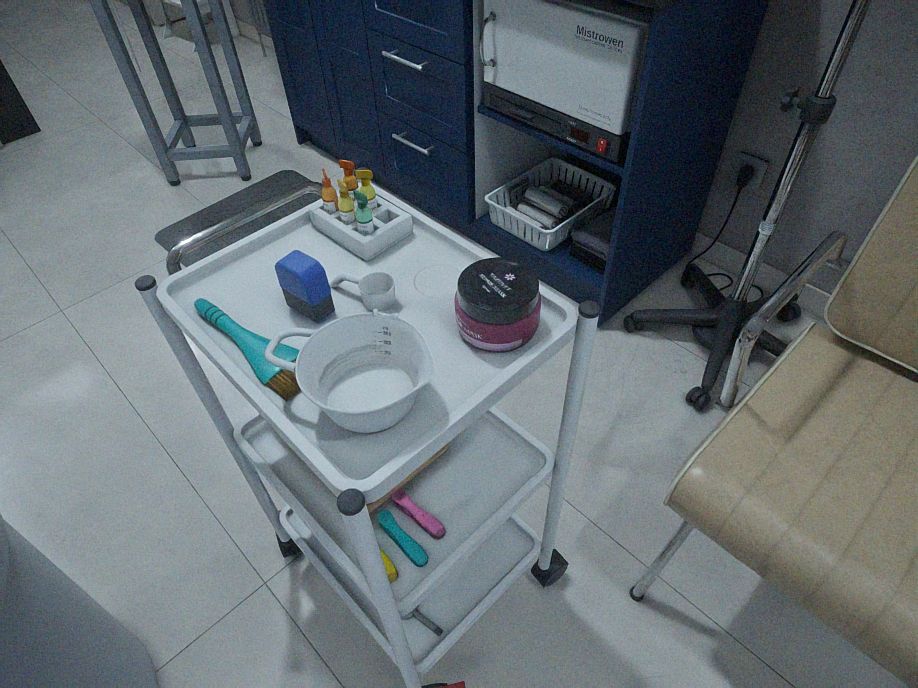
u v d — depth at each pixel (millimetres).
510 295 634
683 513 922
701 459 905
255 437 970
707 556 1280
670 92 1295
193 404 1607
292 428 587
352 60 1907
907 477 873
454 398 625
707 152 1616
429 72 1672
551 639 1179
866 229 1531
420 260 779
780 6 1403
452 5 1477
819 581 795
